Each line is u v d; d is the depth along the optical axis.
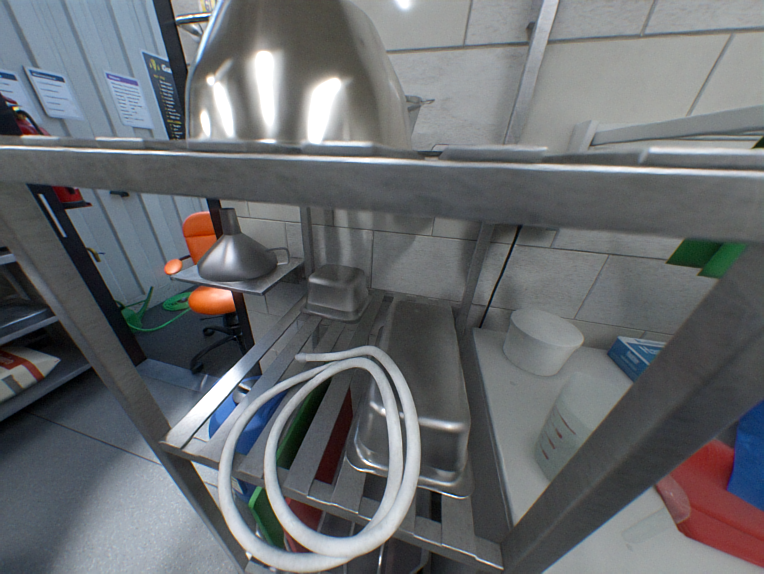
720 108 0.440
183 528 0.926
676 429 0.125
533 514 0.219
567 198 0.094
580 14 0.433
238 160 0.122
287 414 0.373
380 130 0.205
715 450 0.396
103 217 1.811
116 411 1.330
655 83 0.447
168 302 2.283
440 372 0.348
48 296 0.234
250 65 0.170
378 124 0.202
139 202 2.021
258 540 0.288
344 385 0.442
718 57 0.418
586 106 0.484
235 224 0.680
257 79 0.171
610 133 0.421
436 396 0.313
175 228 2.345
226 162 0.125
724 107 0.439
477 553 0.262
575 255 0.609
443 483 0.311
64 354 1.491
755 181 0.079
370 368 0.340
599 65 0.455
